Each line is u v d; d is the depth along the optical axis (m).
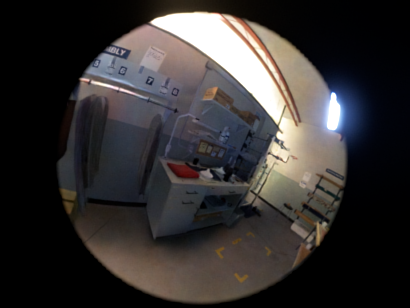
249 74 2.227
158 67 1.014
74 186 0.950
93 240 0.742
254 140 2.404
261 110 2.152
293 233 2.196
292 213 2.847
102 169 1.119
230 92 1.612
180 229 1.309
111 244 0.838
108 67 0.619
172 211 1.107
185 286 0.745
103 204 1.250
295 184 2.995
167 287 0.678
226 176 1.475
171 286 0.703
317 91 1.416
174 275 0.835
